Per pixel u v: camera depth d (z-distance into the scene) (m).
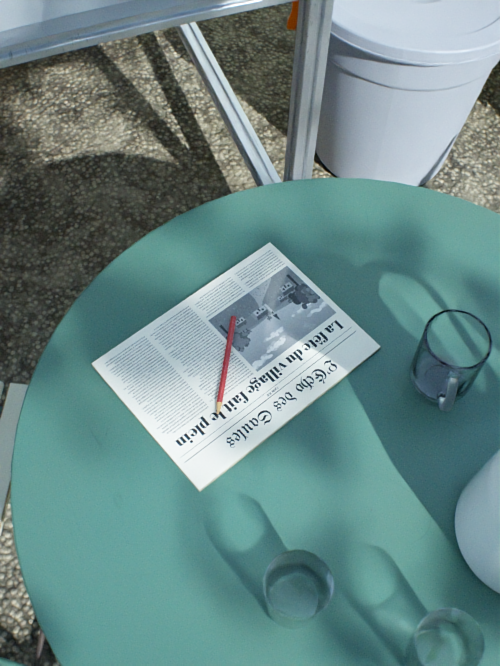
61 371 0.981
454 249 1.098
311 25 1.278
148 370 0.979
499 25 1.635
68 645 0.816
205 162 2.125
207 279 1.058
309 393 0.970
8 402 1.248
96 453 0.928
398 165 1.966
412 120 1.806
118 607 0.839
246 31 2.412
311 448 0.940
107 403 0.961
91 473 0.915
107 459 0.925
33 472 0.913
